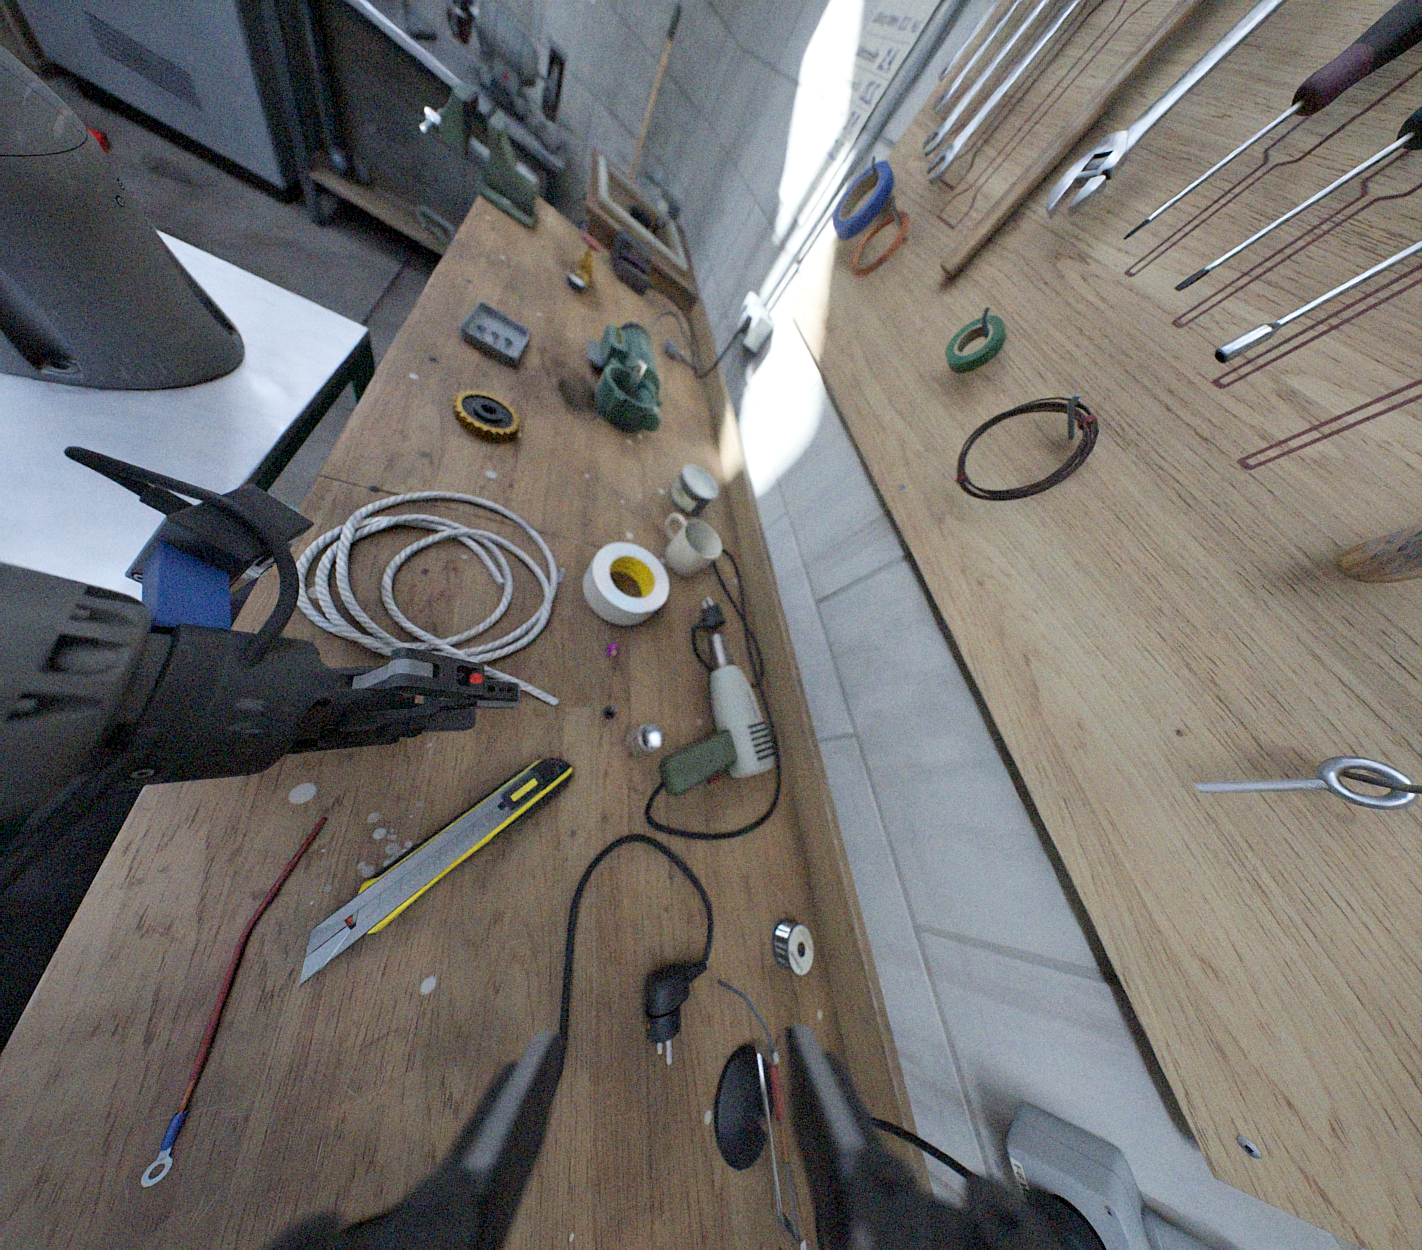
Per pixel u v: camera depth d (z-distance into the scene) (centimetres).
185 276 38.1
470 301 63.5
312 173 137.1
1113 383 34.6
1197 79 30.2
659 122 162.2
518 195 84.7
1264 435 26.9
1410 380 22.5
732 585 71.9
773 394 87.6
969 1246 5.6
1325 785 21.2
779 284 90.5
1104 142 34.7
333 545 34.8
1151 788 28.9
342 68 139.1
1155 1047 26.6
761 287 100.8
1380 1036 20.2
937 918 41.9
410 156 161.2
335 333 52.4
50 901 44.0
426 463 45.0
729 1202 30.9
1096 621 33.1
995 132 48.4
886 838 48.4
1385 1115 19.7
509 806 32.8
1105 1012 30.4
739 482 83.9
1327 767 21.3
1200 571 28.5
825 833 50.1
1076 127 38.4
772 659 64.9
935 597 45.6
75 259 29.9
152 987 20.4
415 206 165.0
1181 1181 25.9
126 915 20.9
